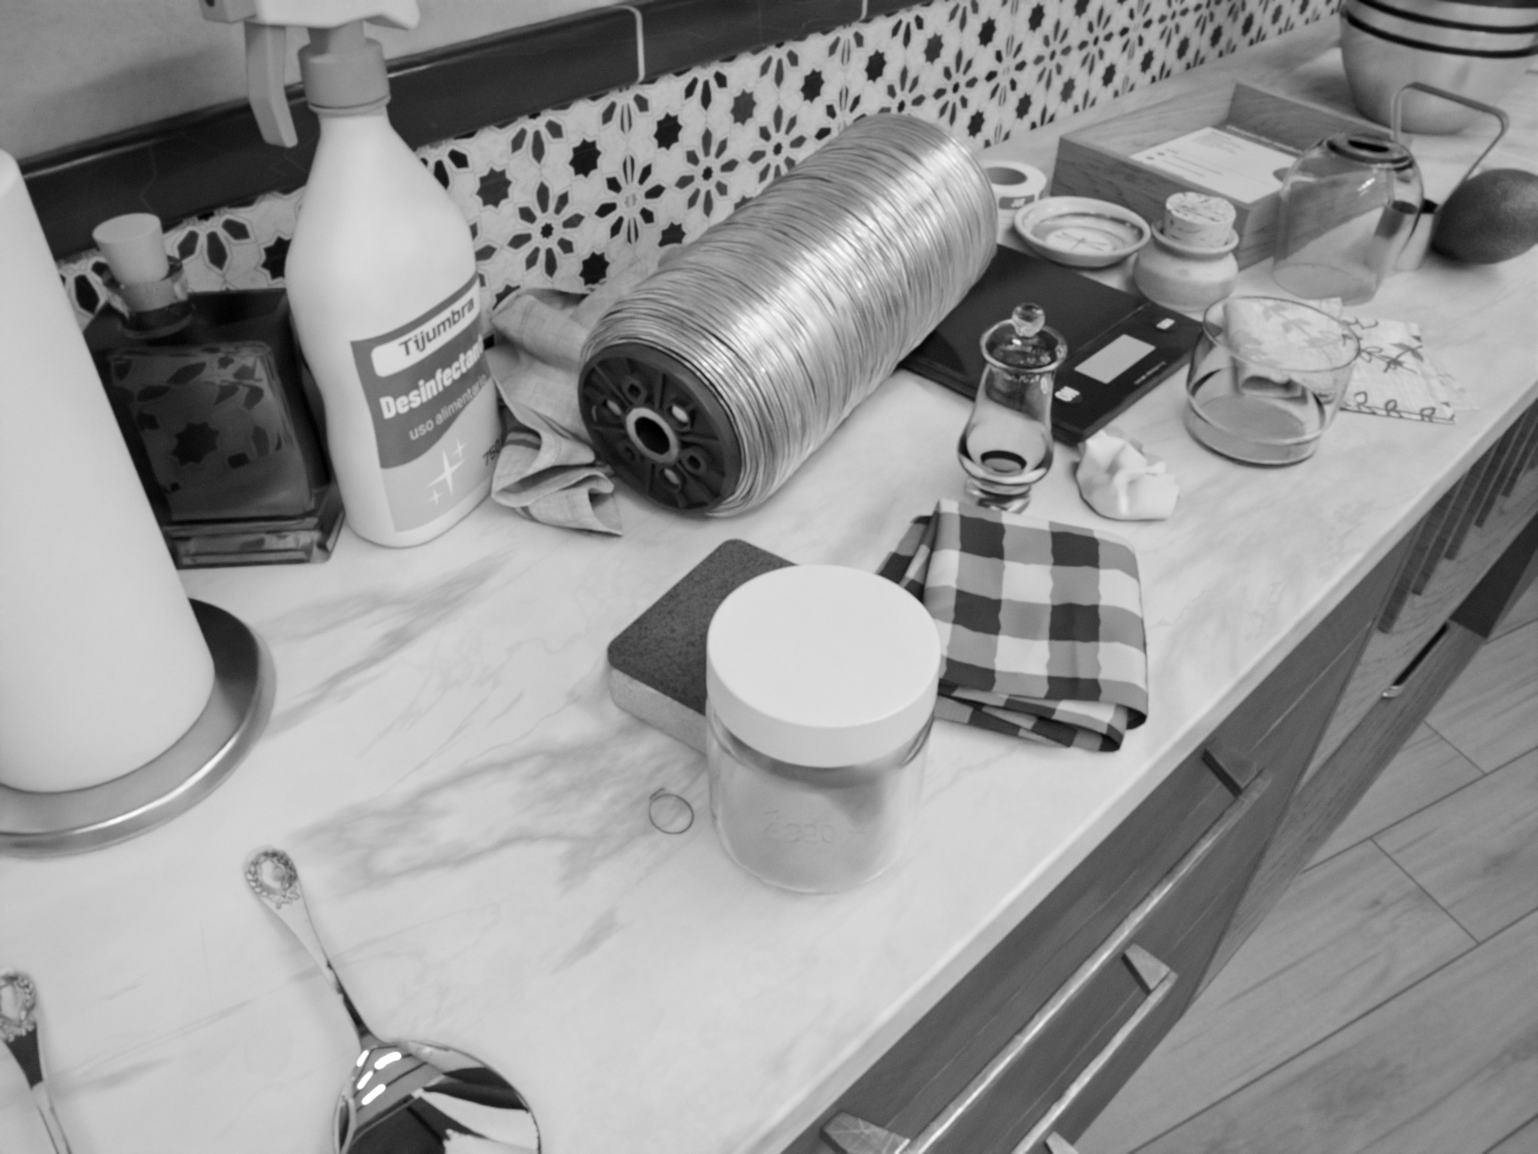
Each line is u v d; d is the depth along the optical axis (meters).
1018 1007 0.646
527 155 0.693
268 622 0.549
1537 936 1.444
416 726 0.502
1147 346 0.716
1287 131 0.983
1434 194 0.951
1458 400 0.707
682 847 0.457
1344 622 0.773
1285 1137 1.256
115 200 0.536
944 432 0.673
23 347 0.364
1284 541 0.603
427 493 0.574
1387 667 1.116
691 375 0.530
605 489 0.597
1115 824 0.497
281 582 0.570
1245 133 0.996
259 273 0.613
